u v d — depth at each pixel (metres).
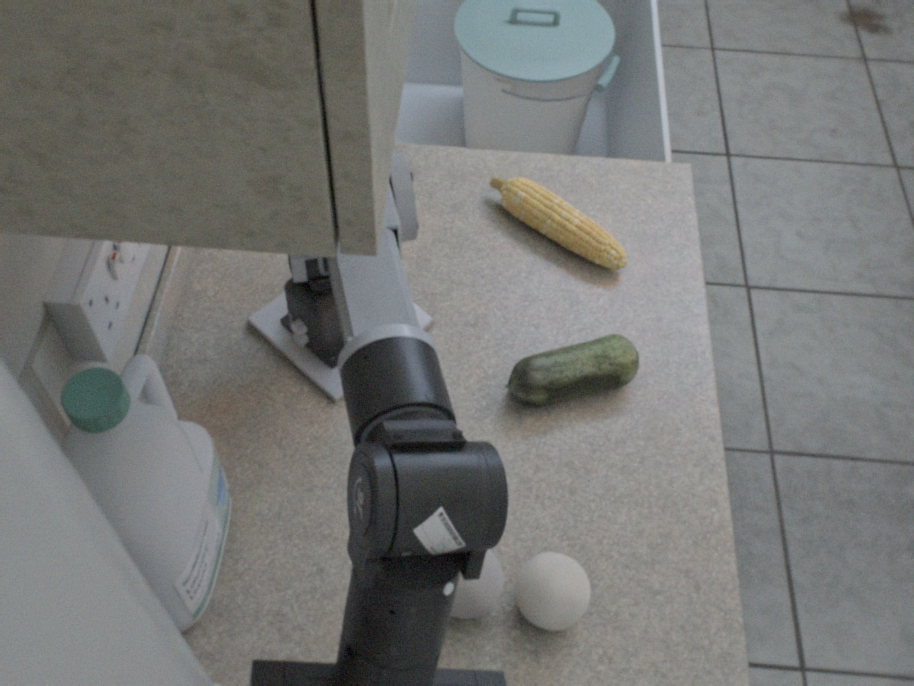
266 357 1.011
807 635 1.757
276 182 0.403
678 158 2.500
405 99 1.786
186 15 0.336
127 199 0.419
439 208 1.144
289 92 0.361
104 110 0.377
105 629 0.140
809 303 2.222
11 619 0.110
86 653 0.133
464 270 1.088
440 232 1.122
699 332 1.043
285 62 0.350
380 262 0.563
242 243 0.438
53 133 0.389
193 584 0.795
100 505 0.666
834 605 1.791
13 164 0.406
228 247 0.441
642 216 1.144
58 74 0.363
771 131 2.571
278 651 0.828
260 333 1.029
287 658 0.825
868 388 2.084
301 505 0.910
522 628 0.845
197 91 0.365
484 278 1.082
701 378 1.007
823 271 2.279
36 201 0.425
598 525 0.905
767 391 2.075
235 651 0.827
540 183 1.173
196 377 0.994
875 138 2.563
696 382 1.004
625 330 1.042
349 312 0.537
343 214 0.418
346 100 0.364
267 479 0.926
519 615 0.852
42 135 0.391
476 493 0.459
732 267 2.282
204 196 0.413
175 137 0.386
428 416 0.486
